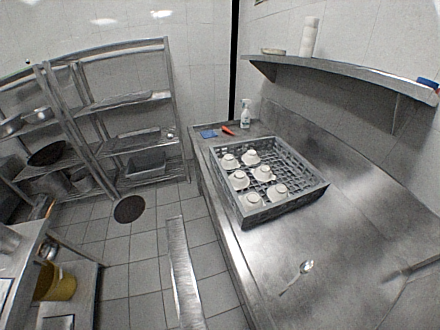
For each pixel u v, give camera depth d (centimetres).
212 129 123.2
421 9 18.5
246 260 44.5
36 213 95.8
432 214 29.9
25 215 124.0
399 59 32.1
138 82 137.1
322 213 61.1
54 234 60.3
